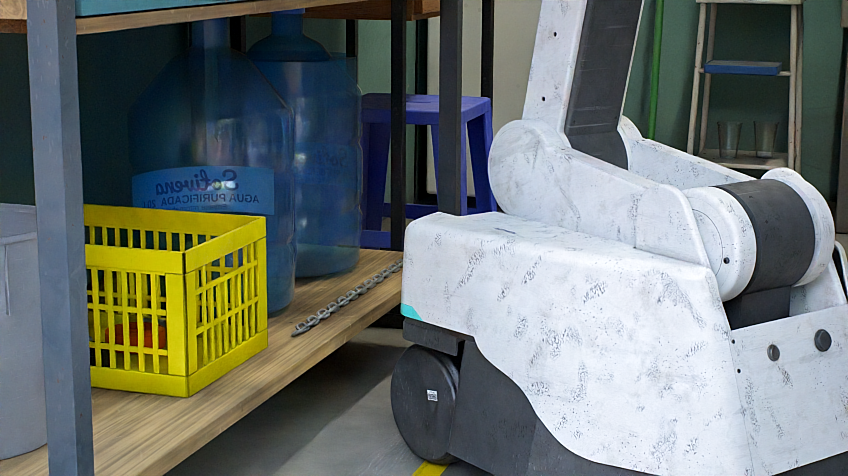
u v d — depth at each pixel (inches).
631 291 73.83
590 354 74.81
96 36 100.13
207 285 76.96
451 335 81.86
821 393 75.70
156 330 75.48
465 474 85.12
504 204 86.89
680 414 72.19
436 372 84.19
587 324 74.97
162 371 79.51
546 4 83.78
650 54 176.72
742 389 72.33
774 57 172.18
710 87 175.23
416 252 83.08
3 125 90.39
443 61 105.68
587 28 82.12
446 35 105.22
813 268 76.97
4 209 71.99
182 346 75.12
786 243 74.67
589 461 74.80
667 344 72.72
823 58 170.44
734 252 72.69
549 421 75.81
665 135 178.08
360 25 149.11
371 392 100.18
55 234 56.79
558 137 84.06
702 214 74.12
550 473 75.89
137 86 106.05
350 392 100.15
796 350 75.05
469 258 80.26
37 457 67.07
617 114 86.32
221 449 88.95
